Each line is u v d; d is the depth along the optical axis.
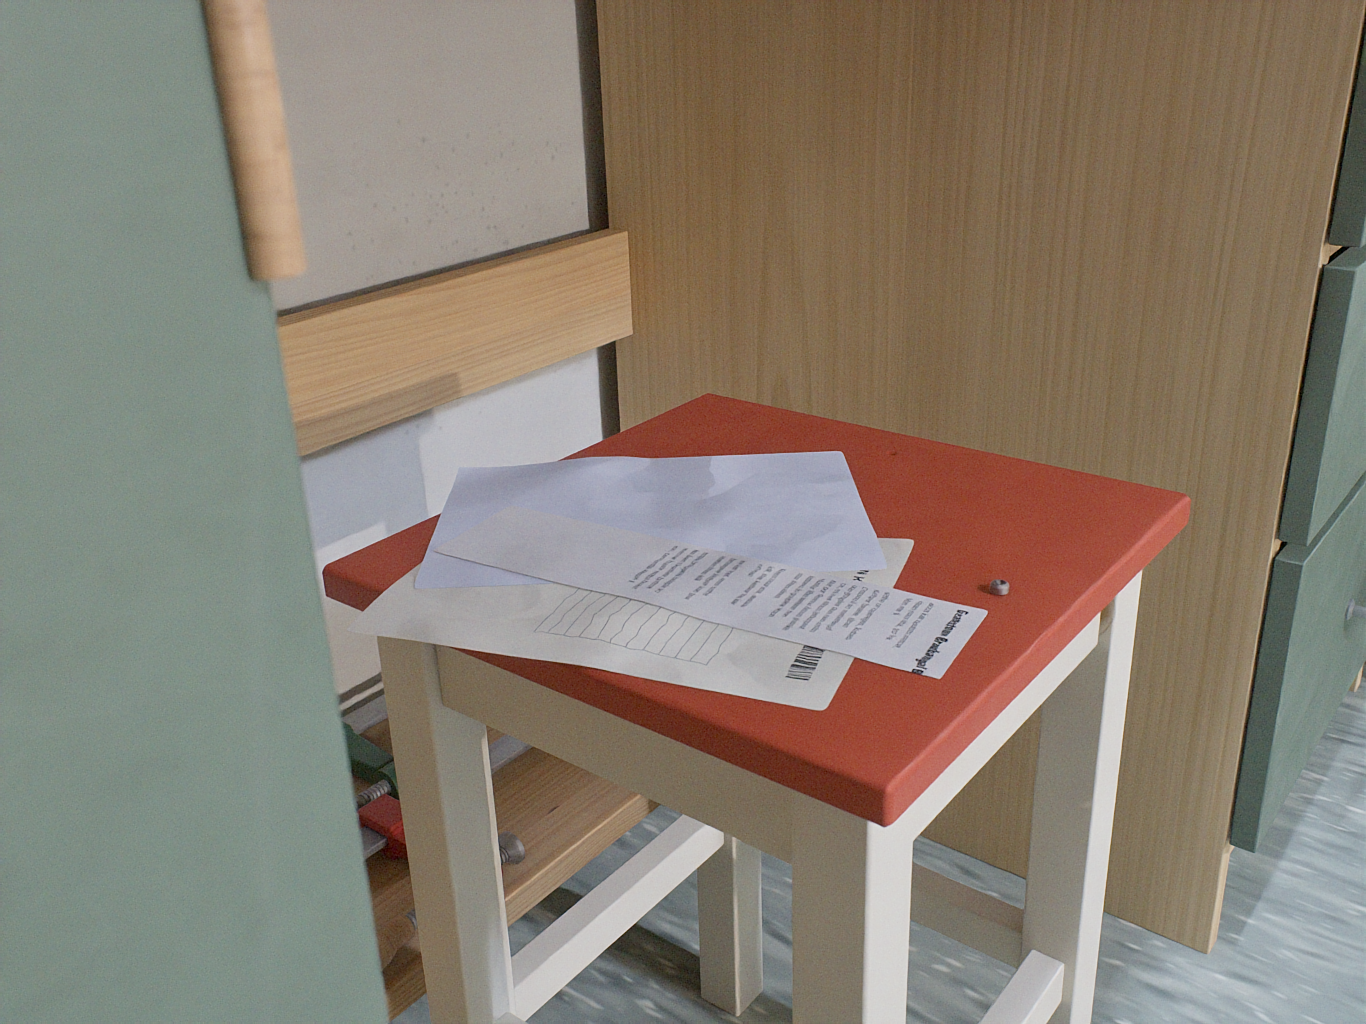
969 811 1.064
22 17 0.146
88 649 0.168
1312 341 0.780
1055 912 0.716
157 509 0.172
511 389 1.079
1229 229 0.788
